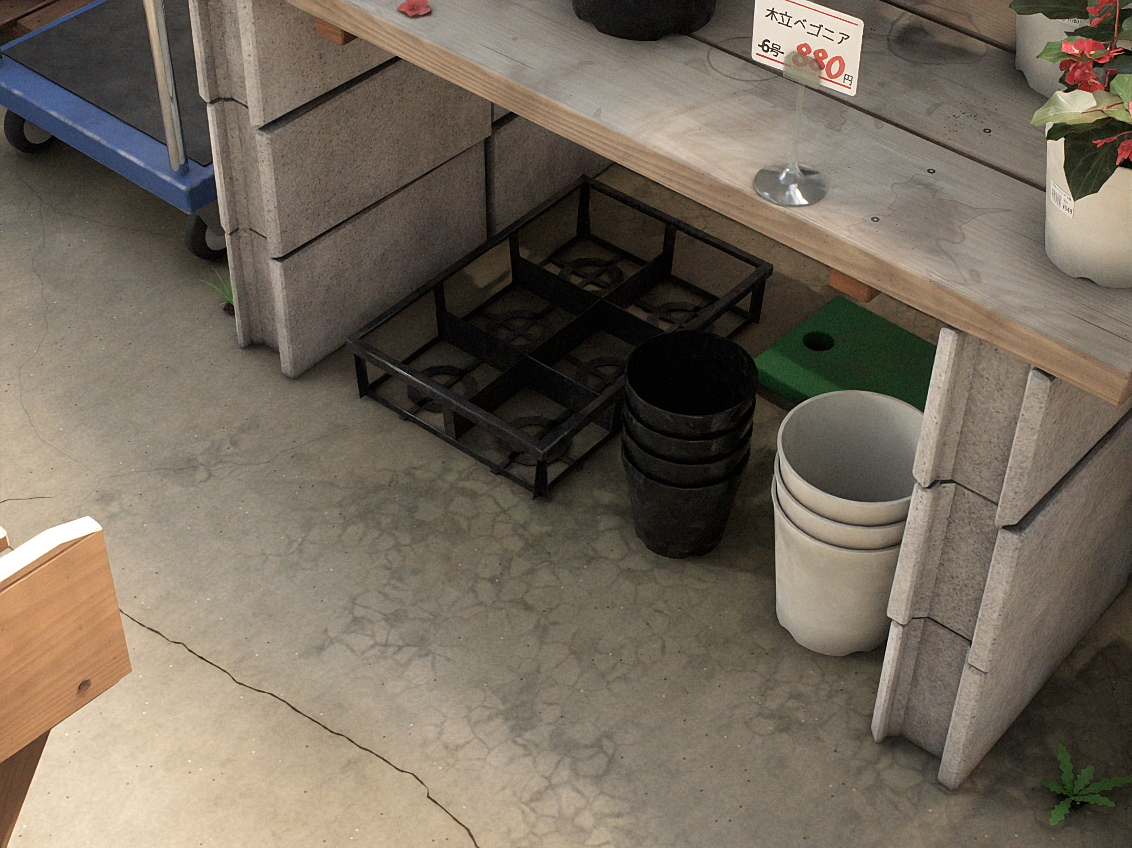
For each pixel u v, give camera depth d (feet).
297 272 7.823
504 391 8.007
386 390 8.101
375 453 7.809
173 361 8.224
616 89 6.188
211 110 7.460
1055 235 5.458
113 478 7.679
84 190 9.153
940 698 6.504
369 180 7.918
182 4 9.383
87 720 6.759
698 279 8.702
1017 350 5.378
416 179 8.203
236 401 8.037
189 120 8.618
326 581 7.274
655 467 7.020
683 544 7.318
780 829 6.455
